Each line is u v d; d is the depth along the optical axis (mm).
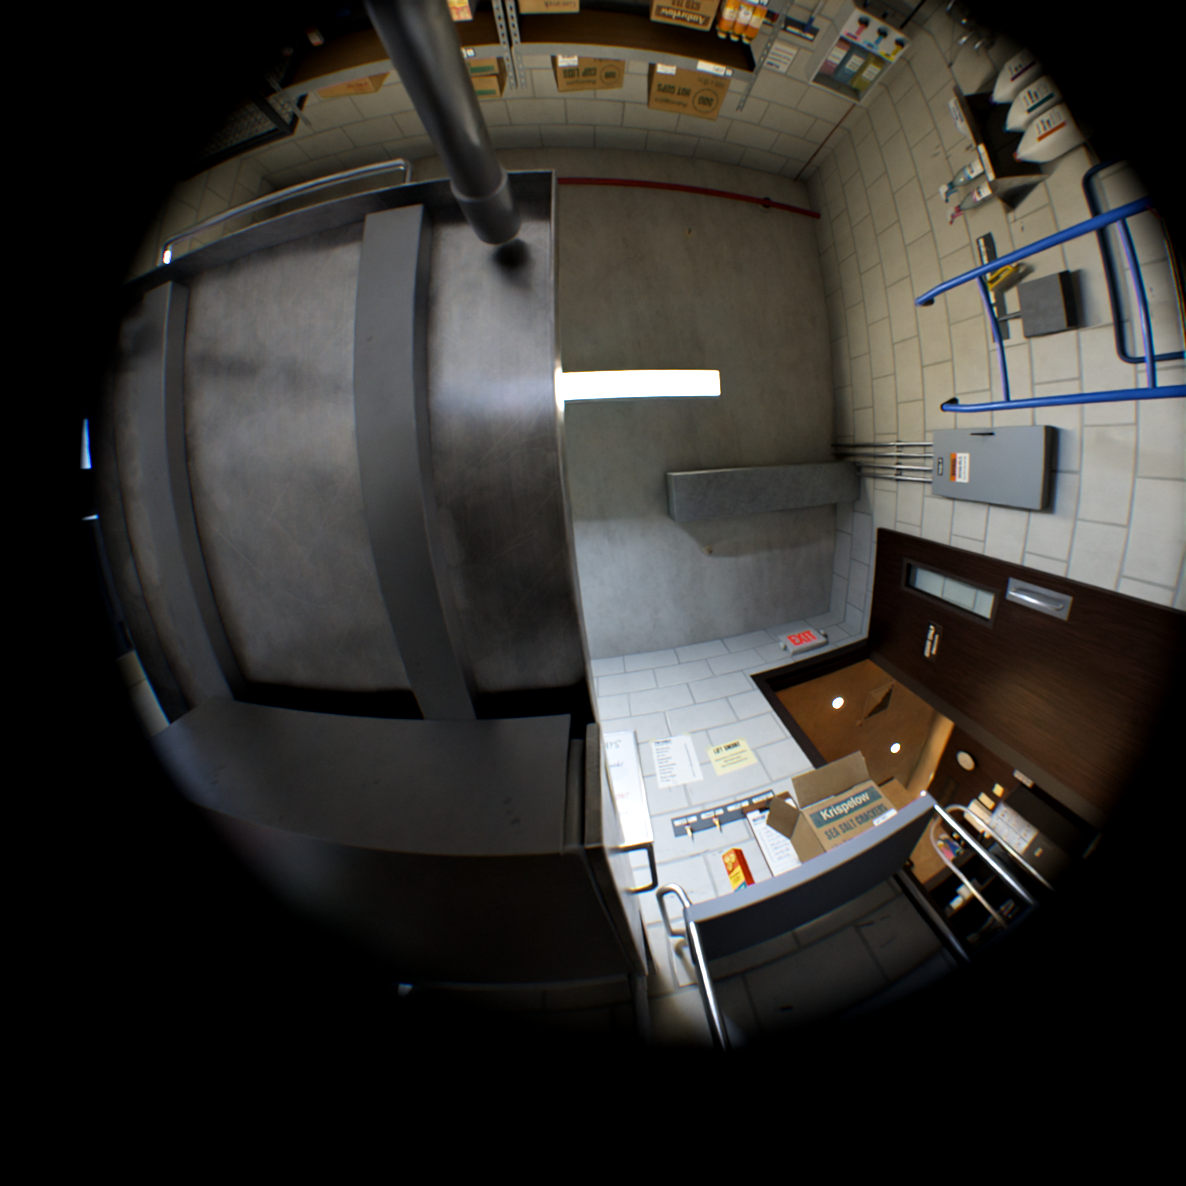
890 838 485
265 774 147
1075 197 542
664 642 2190
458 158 146
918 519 1604
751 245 2026
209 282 187
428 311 261
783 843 781
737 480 1882
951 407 729
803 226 2092
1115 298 528
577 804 204
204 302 188
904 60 883
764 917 436
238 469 225
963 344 1209
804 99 1294
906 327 1531
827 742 2919
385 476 245
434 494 277
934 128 957
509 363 283
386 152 1336
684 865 762
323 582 260
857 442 2080
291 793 142
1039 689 794
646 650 2169
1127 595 543
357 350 227
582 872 170
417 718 294
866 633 2020
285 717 219
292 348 230
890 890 538
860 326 1888
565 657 323
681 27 881
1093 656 614
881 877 538
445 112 111
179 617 189
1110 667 547
